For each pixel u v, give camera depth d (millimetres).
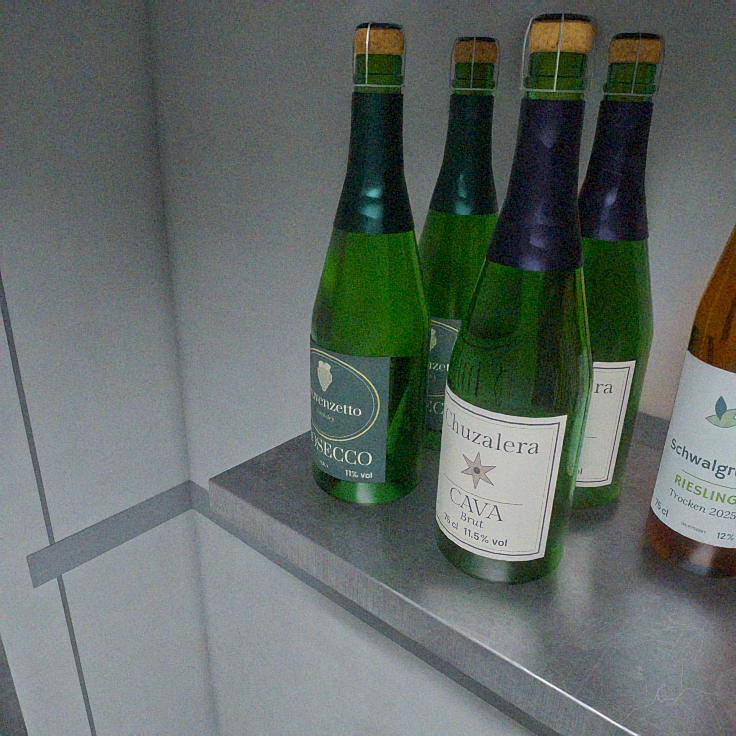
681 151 504
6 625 972
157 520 1137
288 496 501
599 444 468
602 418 459
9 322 855
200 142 881
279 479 522
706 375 387
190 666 1308
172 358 1070
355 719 1043
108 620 1118
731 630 384
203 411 1073
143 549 1134
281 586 1072
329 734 1111
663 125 507
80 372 953
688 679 351
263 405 959
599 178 425
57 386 932
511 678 363
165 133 926
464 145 489
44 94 810
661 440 575
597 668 357
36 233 850
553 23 314
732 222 495
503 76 580
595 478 479
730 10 456
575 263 353
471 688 838
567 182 341
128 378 1017
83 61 834
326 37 694
